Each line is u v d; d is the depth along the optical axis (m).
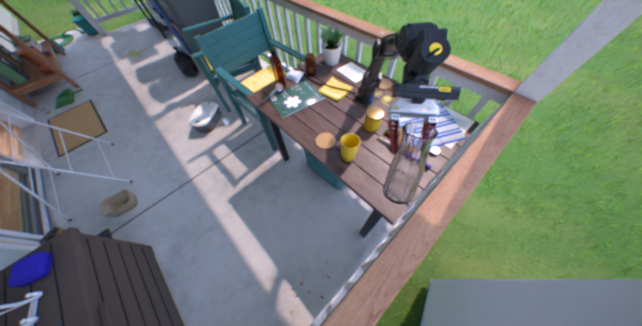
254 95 1.190
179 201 1.630
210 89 2.384
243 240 1.437
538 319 0.531
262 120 1.486
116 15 3.290
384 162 0.895
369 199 0.807
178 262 1.384
